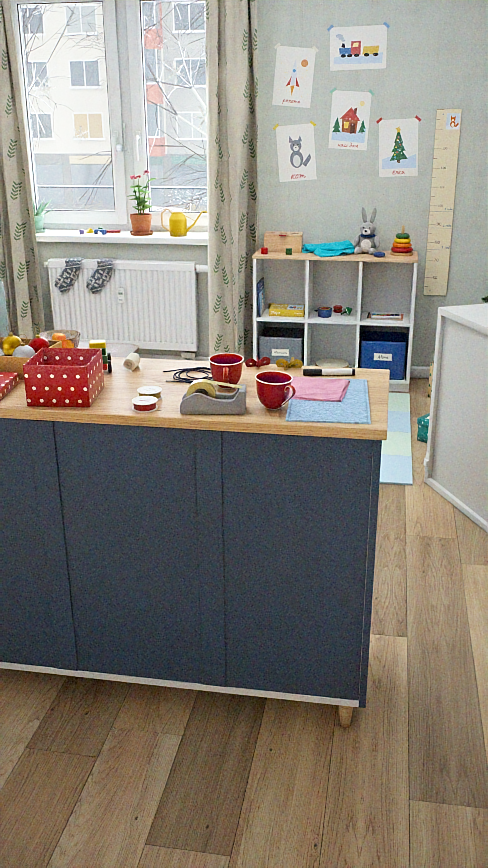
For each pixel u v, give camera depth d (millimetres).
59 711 2173
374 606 2632
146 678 2118
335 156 4498
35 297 4996
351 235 4640
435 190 4470
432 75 4270
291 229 4683
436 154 4402
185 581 1990
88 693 2240
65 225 5098
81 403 1889
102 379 2006
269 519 1889
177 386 2036
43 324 4964
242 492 1875
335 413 1840
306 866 1724
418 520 3182
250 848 1767
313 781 1945
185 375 2120
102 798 1896
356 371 2149
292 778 1954
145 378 2097
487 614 2587
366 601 1923
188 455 1863
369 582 1903
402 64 4274
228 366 1969
